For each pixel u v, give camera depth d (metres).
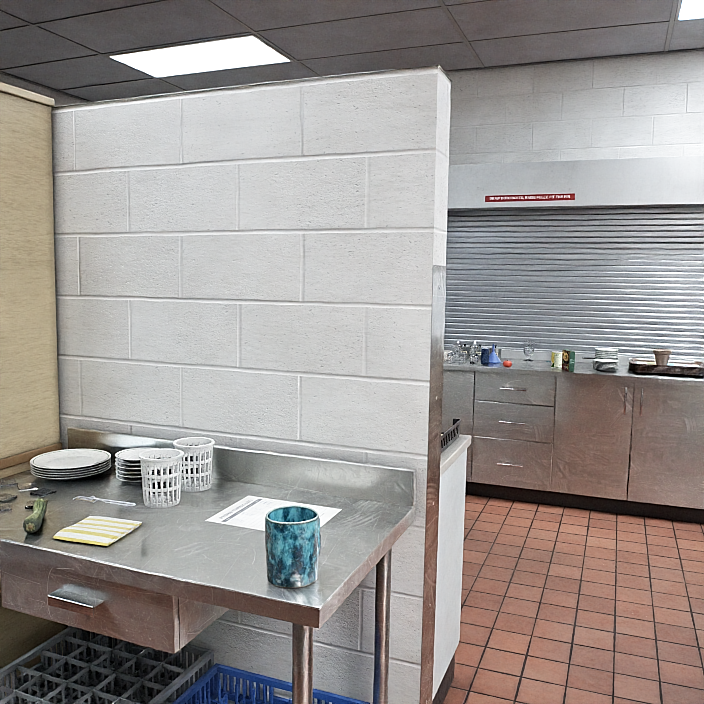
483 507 4.398
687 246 4.491
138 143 2.064
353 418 1.885
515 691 2.409
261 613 1.291
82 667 2.146
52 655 2.013
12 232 2.052
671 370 4.105
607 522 4.141
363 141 1.799
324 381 1.907
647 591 3.208
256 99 1.903
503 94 4.860
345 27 4.143
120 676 1.919
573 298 4.786
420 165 1.748
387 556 1.783
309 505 1.804
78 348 2.227
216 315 2.018
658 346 4.594
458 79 4.968
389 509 1.784
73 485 1.940
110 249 2.141
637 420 4.145
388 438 1.852
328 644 1.982
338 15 3.953
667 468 4.106
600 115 4.635
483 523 4.106
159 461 1.739
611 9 3.770
